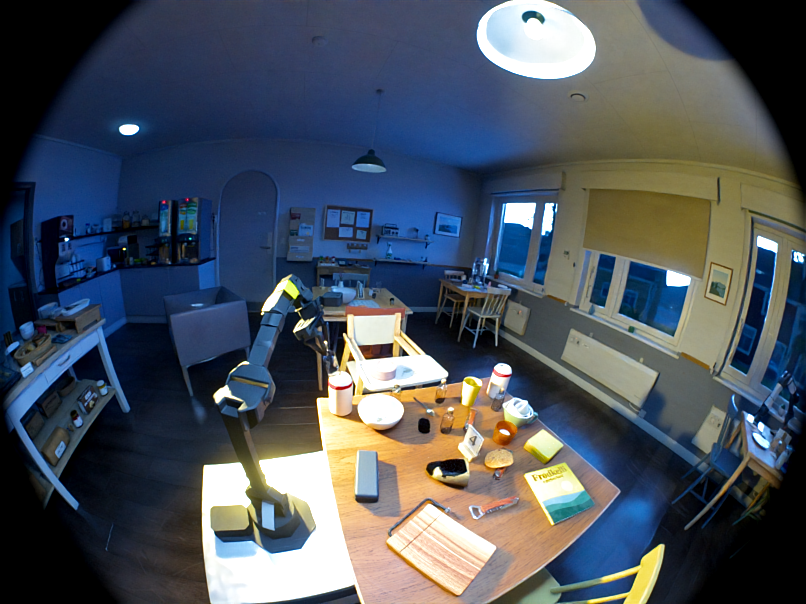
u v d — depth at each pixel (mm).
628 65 530
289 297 563
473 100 1629
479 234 4310
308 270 3623
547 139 1984
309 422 1611
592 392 2240
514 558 330
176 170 2281
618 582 382
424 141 2856
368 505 474
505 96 1441
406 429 763
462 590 259
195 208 2291
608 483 487
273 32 728
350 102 1872
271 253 3319
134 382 1314
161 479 735
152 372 1541
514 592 362
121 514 367
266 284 3430
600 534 732
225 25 508
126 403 1013
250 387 400
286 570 327
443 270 4459
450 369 2646
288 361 2350
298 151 2964
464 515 462
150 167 2032
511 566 311
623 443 1441
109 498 382
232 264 3131
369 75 1396
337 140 2994
